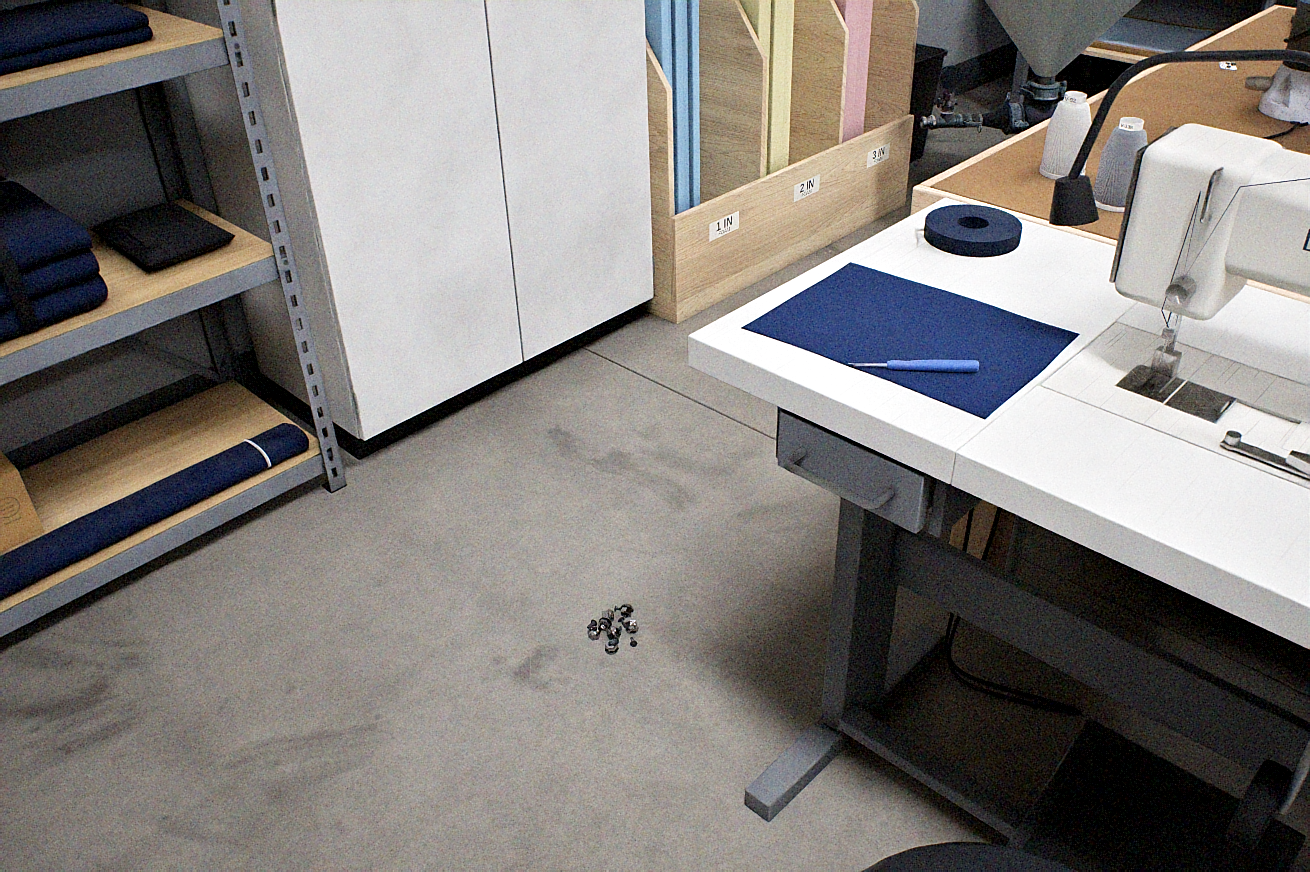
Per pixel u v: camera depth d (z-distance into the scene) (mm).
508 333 2503
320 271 2108
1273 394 1073
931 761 1574
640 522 2193
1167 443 1007
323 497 2289
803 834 1575
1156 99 1882
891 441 1057
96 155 2120
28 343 1740
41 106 1607
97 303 1826
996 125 3232
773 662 1863
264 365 2534
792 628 1930
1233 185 923
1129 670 1345
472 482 2321
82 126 2080
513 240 2406
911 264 1341
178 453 2263
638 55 2469
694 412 2527
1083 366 1127
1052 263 1335
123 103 2121
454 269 2316
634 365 2714
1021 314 1226
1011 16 2985
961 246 1352
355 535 2180
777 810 1596
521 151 2326
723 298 2995
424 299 2287
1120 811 1401
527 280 2484
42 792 1662
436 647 1913
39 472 2218
